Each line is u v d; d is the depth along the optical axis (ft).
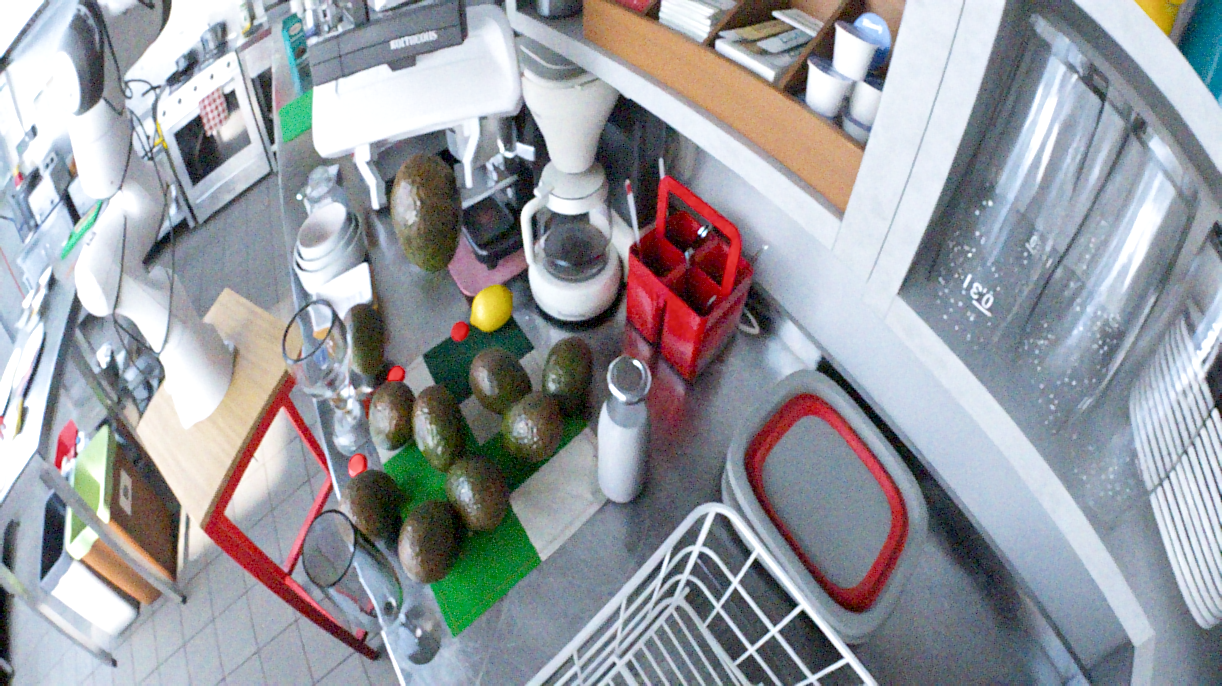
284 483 4.675
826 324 2.051
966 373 0.666
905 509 1.669
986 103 0.795
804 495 1.721
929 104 0.562
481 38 1.058
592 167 2.042
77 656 2.322
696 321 1.868
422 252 1.168
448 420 1.679
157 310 1.580
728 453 1.760
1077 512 0.498
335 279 2.181
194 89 6.000
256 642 3.568
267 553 4.152
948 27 0.481
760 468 1.782
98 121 0.862
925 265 0.814
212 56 6.490
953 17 0.467
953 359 0.683
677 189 1.925
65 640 2.300
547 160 2.364
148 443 1.870
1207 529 0.248
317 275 2.176
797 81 0.883
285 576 3.655
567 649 0.857
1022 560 1.398
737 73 0.896
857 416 1.854
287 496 4.592
